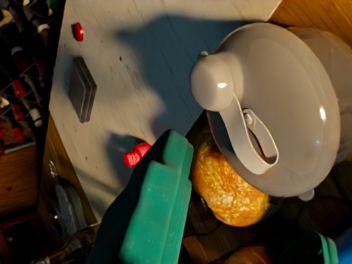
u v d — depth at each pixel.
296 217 0.371
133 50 0.536
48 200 1.196
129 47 0.543
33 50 1.210
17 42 1.123
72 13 0.684
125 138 0.634
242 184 0.347
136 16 0.505
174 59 0.461
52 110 0.952
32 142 1.644
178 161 0.141
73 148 0.887
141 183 0.125
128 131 0.618
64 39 0.752
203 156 0.367
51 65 1.303
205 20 0.396
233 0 0.356
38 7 1.091
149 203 0.119
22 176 1.631
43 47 1.306
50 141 1.077
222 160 0.353
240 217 0.364
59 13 1.111
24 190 1.607
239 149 0.251
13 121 1.467
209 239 0.517
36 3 1.091
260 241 0.365
